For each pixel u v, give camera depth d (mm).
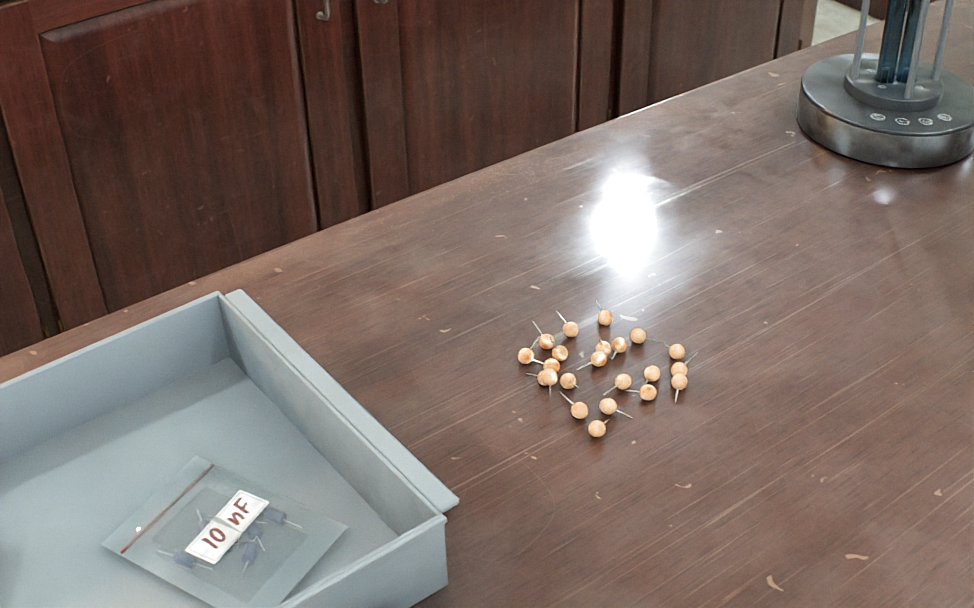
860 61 987
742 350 739
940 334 748
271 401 702
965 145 924
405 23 2050
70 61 1700
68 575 591
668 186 905
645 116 1001
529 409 698
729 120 994
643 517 625
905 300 779
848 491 636
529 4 2199
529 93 2316
